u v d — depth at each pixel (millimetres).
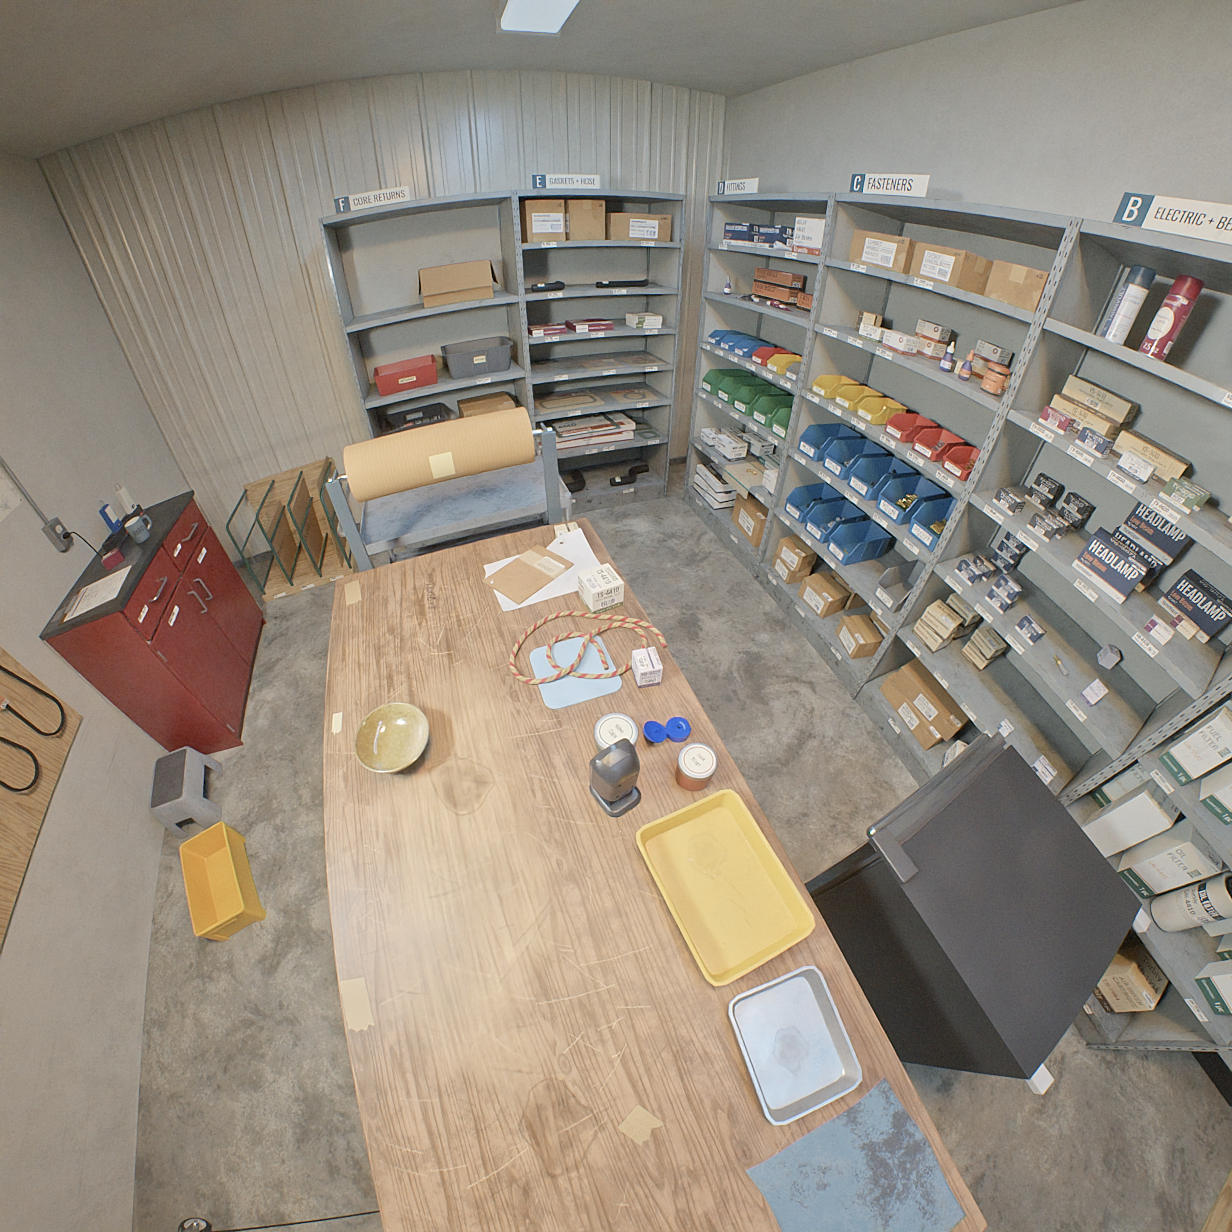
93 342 1324
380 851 715
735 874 690
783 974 571
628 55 1257
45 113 625
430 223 1822
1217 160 391
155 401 1823
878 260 1196
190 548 1651
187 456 2128
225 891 1327
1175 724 662
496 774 831
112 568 1281
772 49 1086
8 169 710
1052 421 863
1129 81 447
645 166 1920
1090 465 774
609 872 705
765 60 1189
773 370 1910
